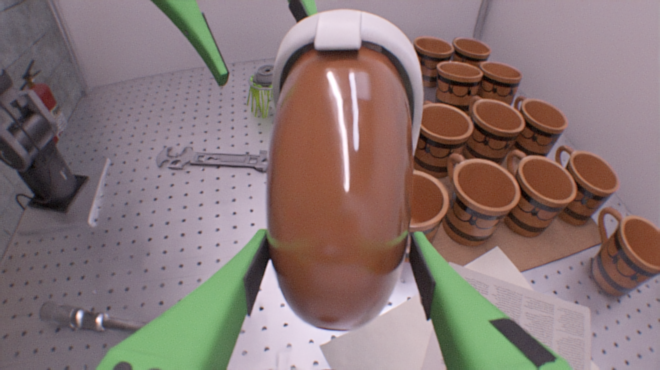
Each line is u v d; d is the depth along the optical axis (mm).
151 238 449
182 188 516
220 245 449
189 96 696
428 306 102
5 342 321
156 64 745
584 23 540
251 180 533
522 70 751
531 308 393
